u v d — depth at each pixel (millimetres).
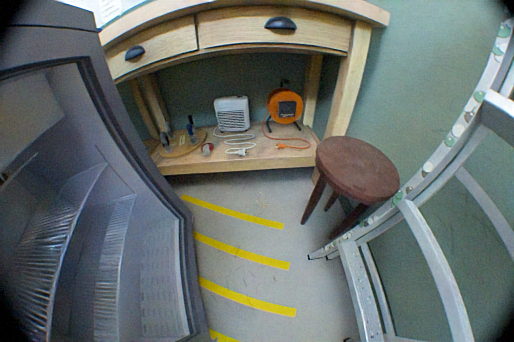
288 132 845
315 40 322
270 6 250
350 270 282
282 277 479
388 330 142
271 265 519
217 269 502
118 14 320
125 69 303
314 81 740
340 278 445
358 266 298
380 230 286
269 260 535
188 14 243
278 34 313
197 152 717
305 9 253
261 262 530
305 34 310
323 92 812
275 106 745
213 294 421
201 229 642
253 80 816
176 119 950
